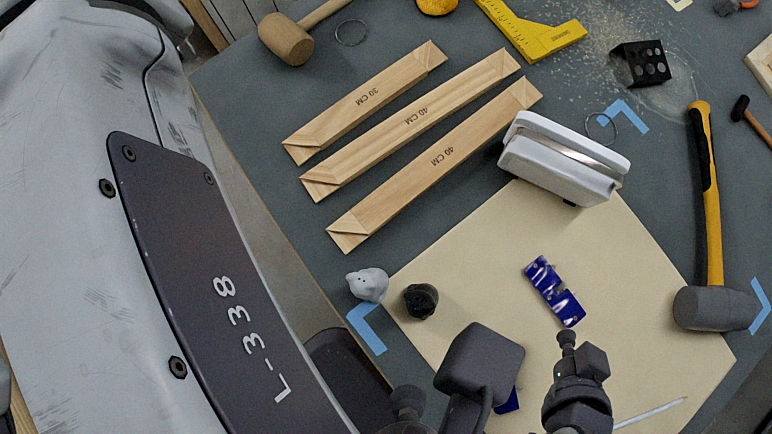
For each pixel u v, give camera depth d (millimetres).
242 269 96
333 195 589
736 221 555
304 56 623
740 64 627
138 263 61
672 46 637
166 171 84
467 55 637
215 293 79
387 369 530
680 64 627
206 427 55
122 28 78
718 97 610
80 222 57
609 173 445
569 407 312
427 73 626
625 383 508
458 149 580
